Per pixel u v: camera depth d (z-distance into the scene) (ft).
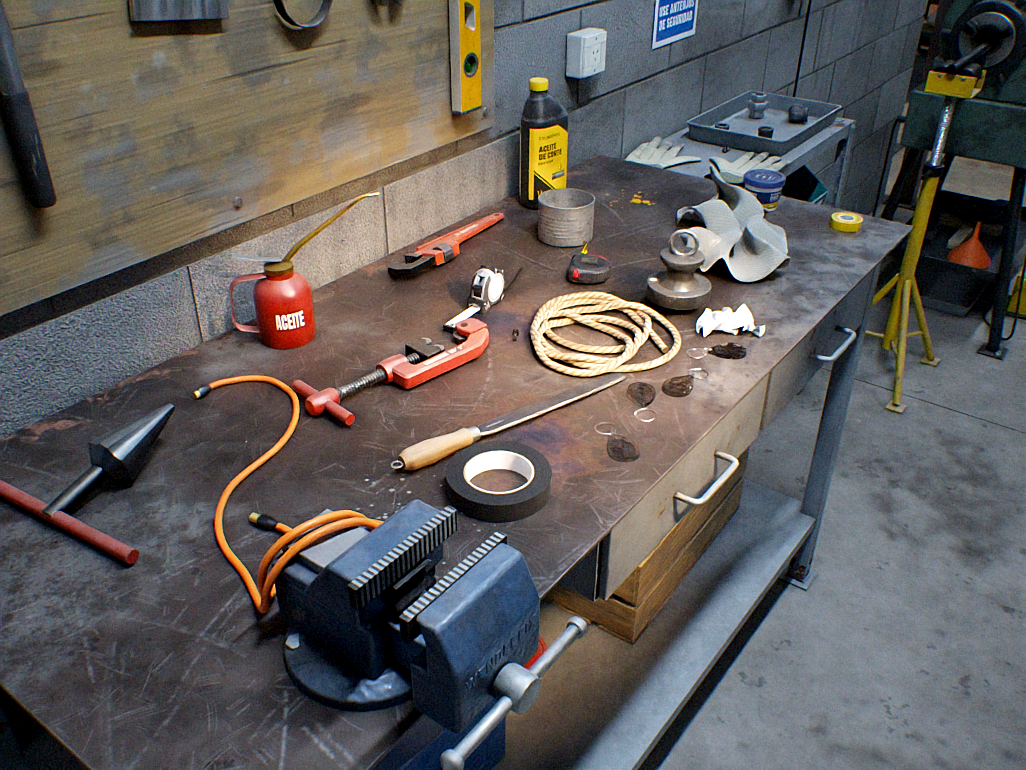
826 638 6.736
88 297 3.992
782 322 4.706
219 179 4.257
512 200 6.145
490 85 5.598
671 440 3.842
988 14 8.596
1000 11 8.551
